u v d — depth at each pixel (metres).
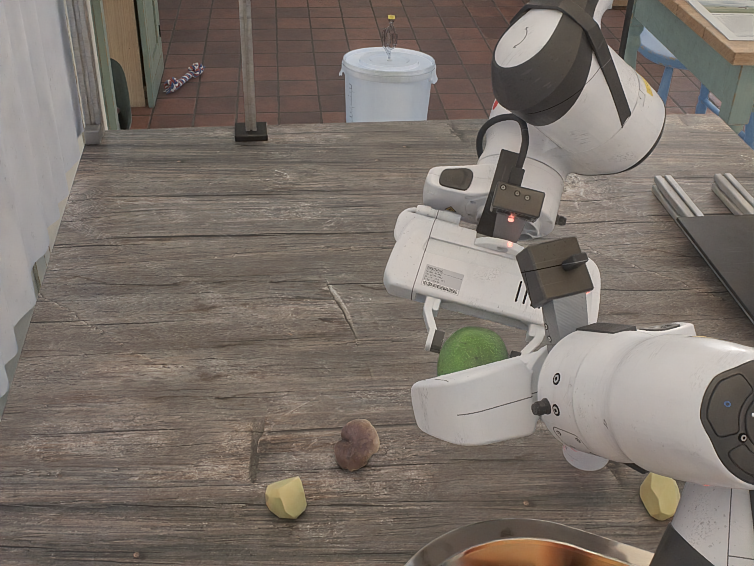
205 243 1.387
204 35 4.204
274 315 1.241
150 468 1.002
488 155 0.882
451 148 1.678
